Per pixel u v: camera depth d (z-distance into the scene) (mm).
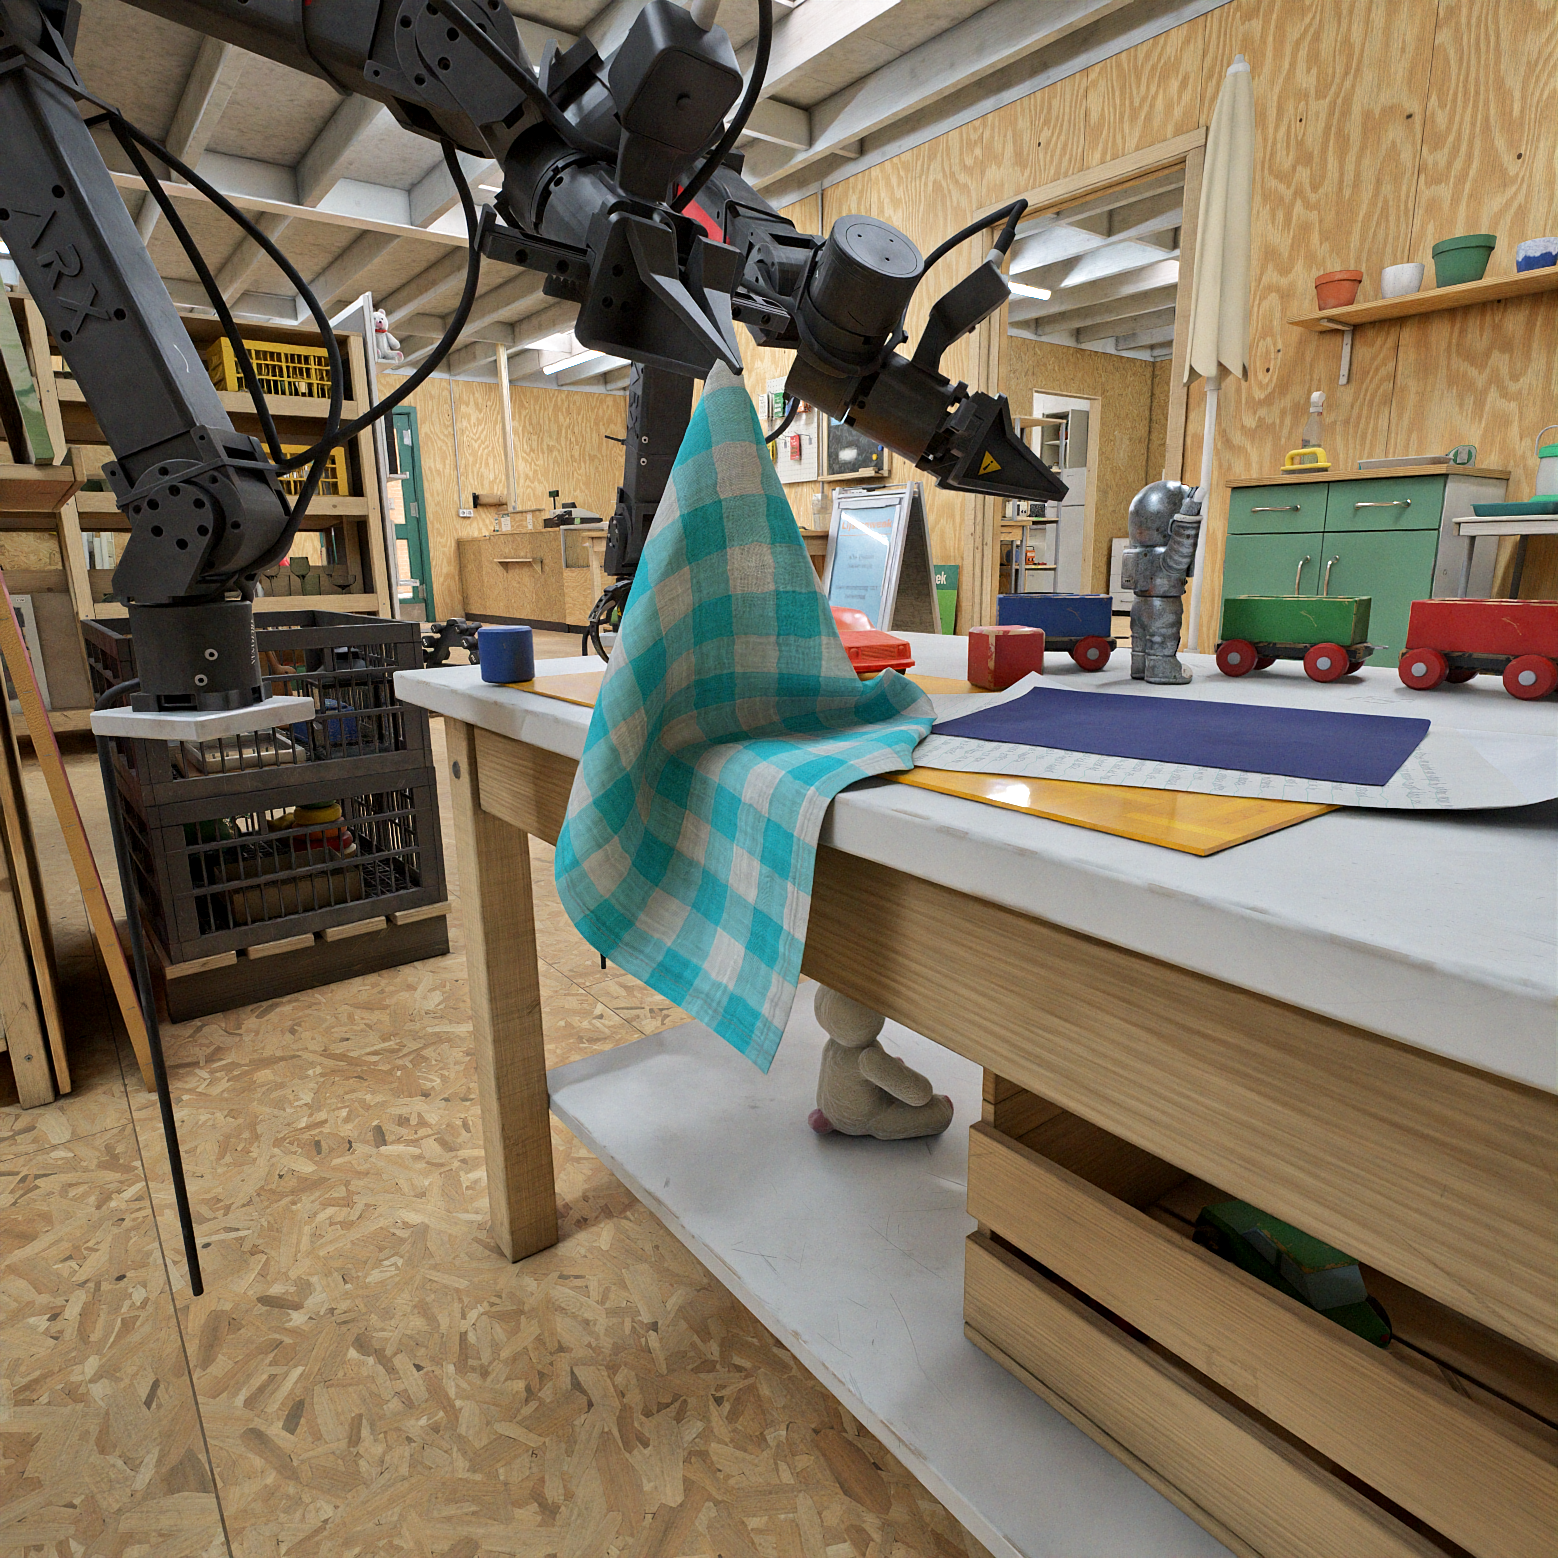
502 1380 803
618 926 465
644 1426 759
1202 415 3603
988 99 4117
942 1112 841
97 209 500
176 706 566
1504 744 454
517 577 9322
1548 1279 254
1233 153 3112
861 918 454
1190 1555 495
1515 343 2844
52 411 3224
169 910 1383
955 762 432
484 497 10370
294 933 1495
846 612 729
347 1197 1037
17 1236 984
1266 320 3377
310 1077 1279
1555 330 2768
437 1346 839
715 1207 765
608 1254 946
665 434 955
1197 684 695
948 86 3974
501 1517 689
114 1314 880
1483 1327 622
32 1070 1208
